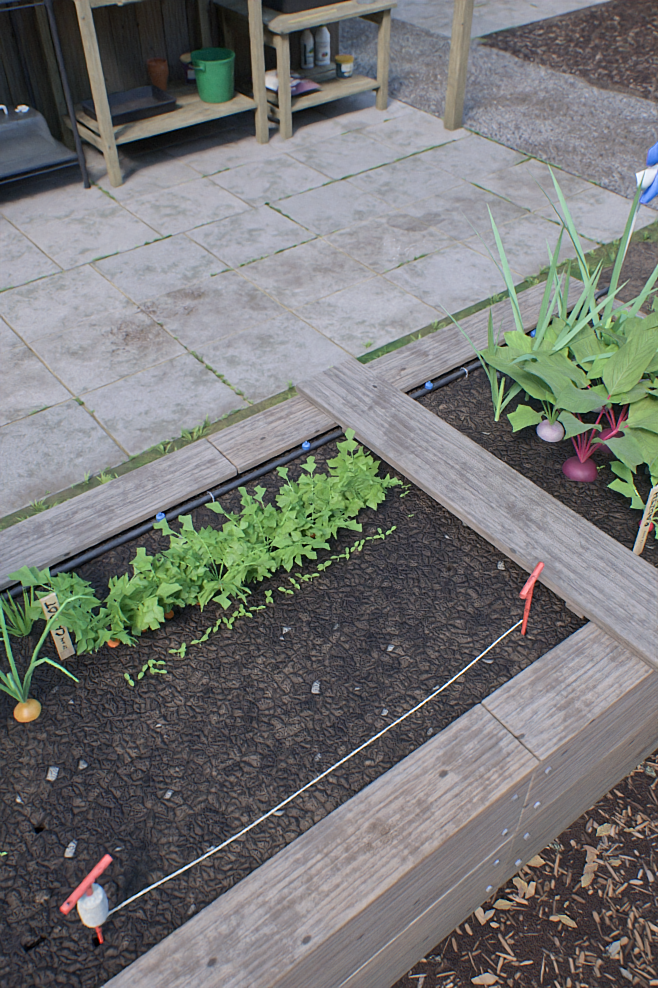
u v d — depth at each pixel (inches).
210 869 50.29
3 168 150.81
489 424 80.21
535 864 68.38
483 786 52.47
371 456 76.77
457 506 68.81
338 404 78.59
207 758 55.33
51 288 133.83
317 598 65.09
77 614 58.95
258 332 124.73
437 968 63.40
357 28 230.36
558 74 203.34
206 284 134.67
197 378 116.60
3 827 52.23
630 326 80.23
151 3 168.85
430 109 188.09
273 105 190.24
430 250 142.34
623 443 67.07
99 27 165.31
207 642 62.15
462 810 51.37
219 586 61.11
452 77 172.96
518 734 55.03
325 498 69.17
